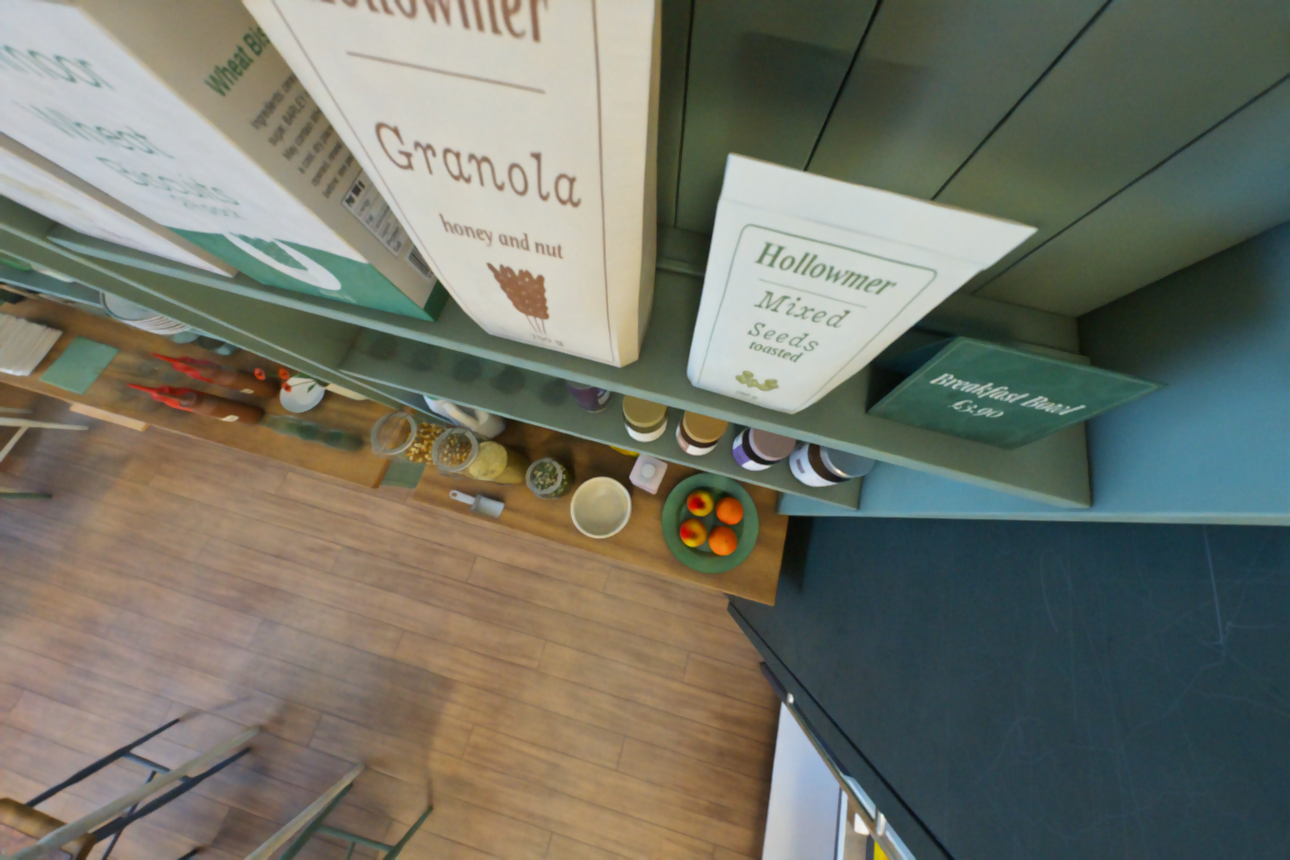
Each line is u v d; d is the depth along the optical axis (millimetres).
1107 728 295
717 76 208
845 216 128
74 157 186
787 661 864
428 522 1768
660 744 1522
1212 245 223
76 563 1695
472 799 1461
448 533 1755
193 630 1622
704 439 460
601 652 1617
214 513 1768
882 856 796
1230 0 140
